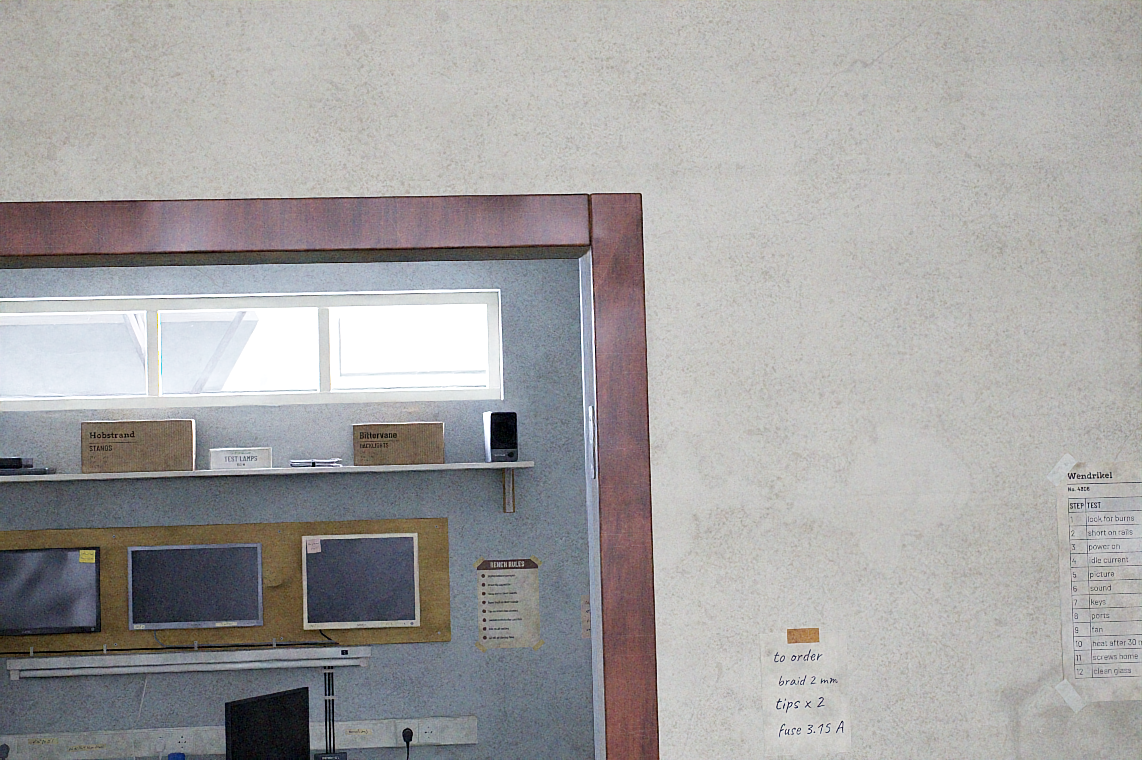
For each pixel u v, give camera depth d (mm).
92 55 2513
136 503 7007
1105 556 2596
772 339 2574
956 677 2571
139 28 2521
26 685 6936
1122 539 2599
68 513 6983
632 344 2544
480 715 7077
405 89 2548
